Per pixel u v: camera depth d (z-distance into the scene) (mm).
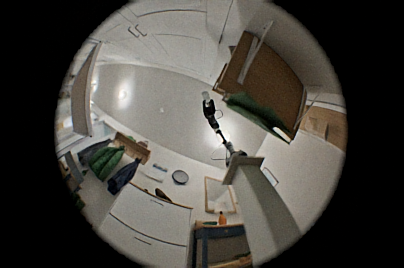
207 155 2052
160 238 277
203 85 1612
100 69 1217
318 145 454
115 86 1535
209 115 576
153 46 581
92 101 1584
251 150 2008
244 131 1867
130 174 860
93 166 436
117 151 975
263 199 146
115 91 1581
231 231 463
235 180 298
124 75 1466
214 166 2147
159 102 1714
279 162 1216
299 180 611
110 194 459
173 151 2041
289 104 294
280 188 902
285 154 1143
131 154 1255
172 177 1325
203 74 1185
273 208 108
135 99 1681
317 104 207
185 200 1005
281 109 305
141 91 1630
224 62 626
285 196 705
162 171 1333
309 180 418
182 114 1786
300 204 334
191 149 2013
